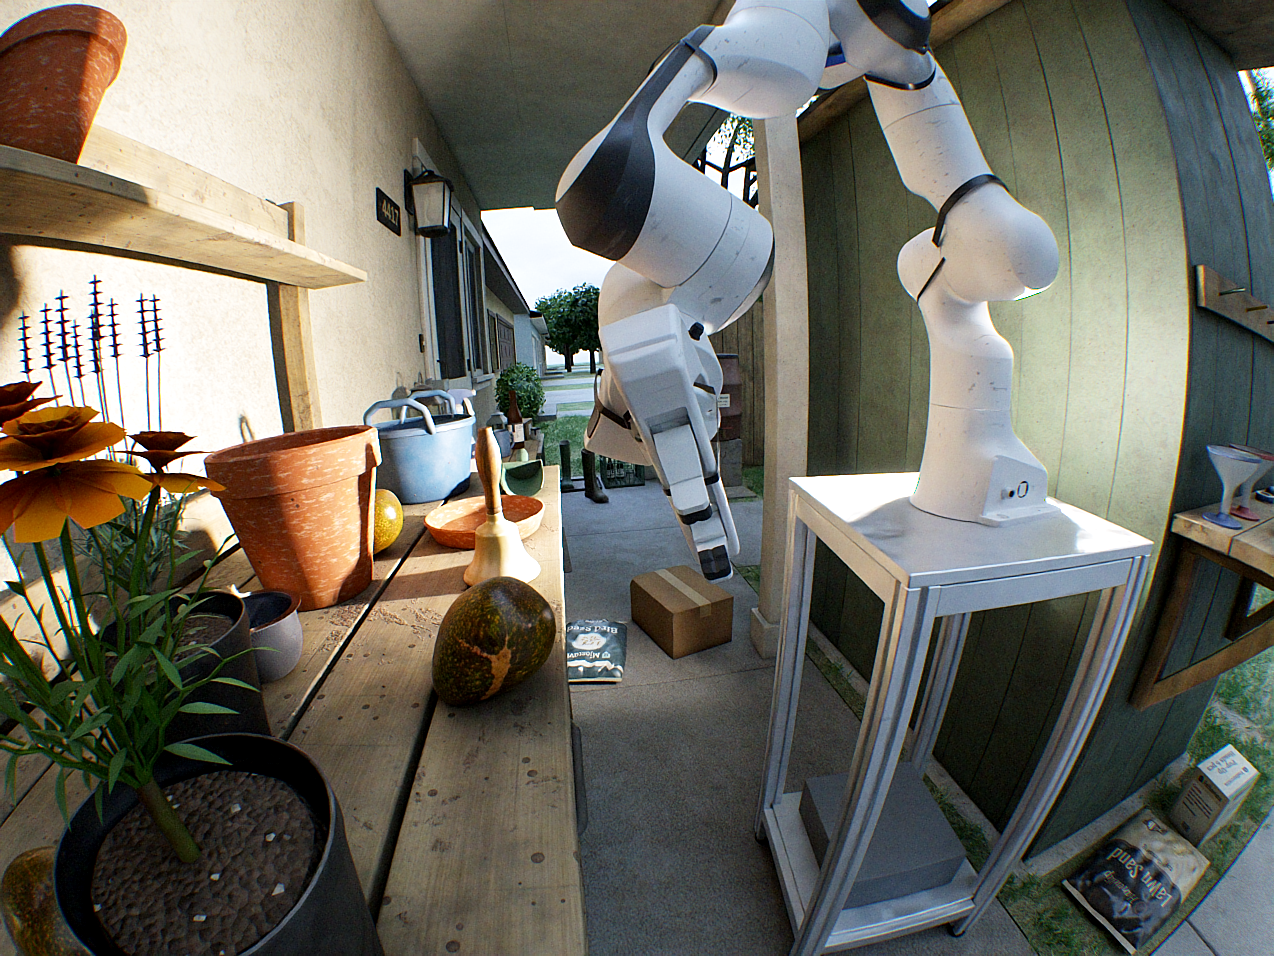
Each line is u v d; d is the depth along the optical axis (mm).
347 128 1165
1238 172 397
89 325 415
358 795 242
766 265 367
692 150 2859
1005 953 601
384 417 1581
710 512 265
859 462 1568
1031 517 544
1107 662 483
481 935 168
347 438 440
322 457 416
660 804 1175
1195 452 532
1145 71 353
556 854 212
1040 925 625
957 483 571
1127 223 534
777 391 1531
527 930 172
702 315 398
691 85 331
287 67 777
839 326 1584
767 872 945
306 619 444
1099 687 501
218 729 220
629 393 256
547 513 747
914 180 498
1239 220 428
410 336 1906
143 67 373
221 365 718
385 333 1604
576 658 1720
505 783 258
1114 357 634
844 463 1662
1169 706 735
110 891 82
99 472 68
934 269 548
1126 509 643
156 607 118
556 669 368
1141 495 610
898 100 449
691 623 1804
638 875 970
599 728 1478
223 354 722
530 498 729
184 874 99
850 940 649
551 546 617
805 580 825
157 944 73
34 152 166
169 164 451
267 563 430
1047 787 548
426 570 558
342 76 1068
